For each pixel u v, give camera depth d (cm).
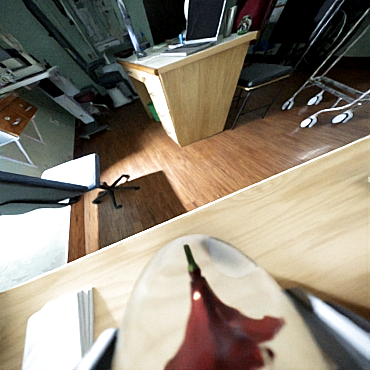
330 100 116.8
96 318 7.9
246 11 79.2
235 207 10.2
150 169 112.7
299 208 9.2
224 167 96.5
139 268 9.0
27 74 102.8
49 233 69.9
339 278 6.8
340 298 6.4
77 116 173.5
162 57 64.4
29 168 84.3
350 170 10.0
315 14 59.2
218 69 64.3
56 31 131.2
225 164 98.0
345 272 6.8
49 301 9.0
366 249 7.2
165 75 57.1
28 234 61.8
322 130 97.8
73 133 171.4
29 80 94.6
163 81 59.2
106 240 81.4
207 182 91.6
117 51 209.5
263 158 93.8
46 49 179.5
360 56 131.9
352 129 92.4
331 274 6.9
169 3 226.2
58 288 9.4
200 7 51.0
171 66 53.1
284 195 9.9
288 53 162.3
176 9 235.9
